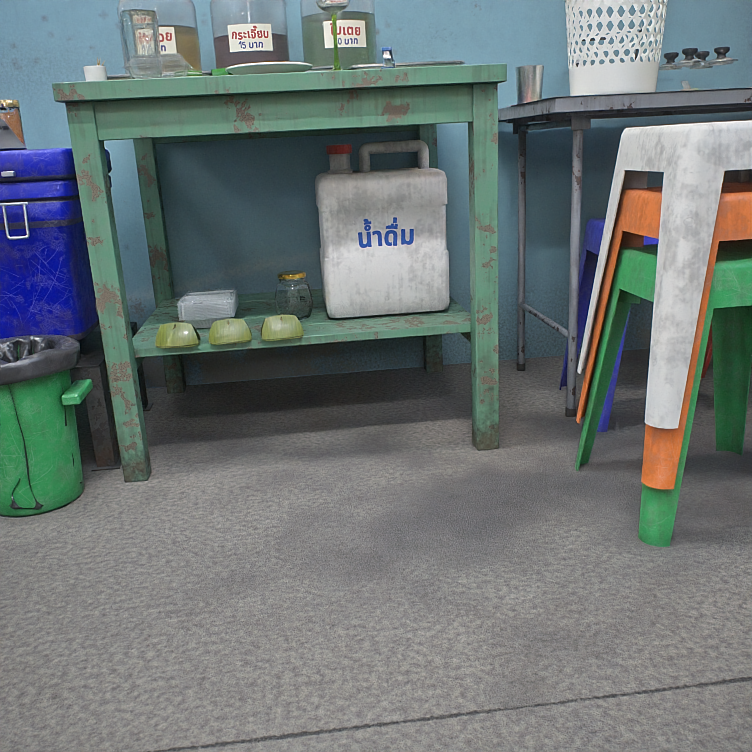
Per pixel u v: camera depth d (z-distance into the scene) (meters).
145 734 0.916
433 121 1.502
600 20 1.770
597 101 1.592
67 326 1.671
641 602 1.123
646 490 1.279
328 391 2.179
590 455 1.649
